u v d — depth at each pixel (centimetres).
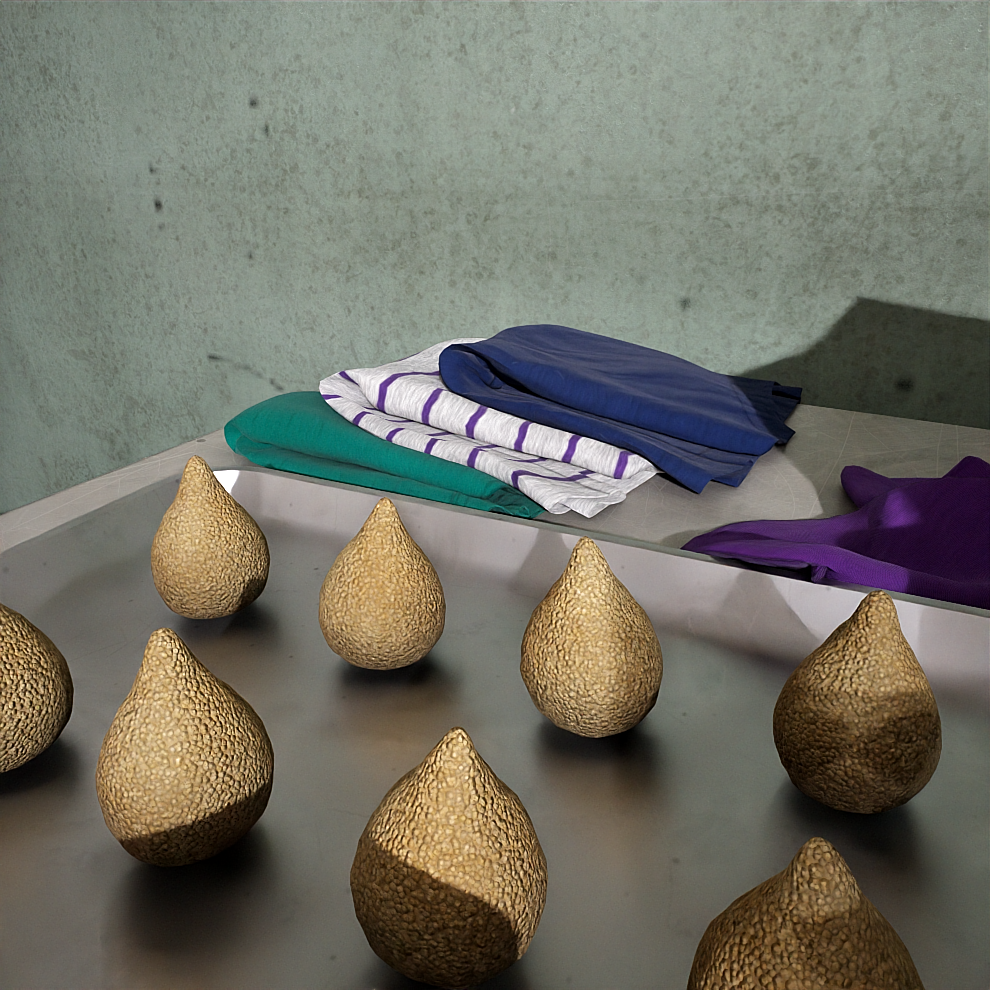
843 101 50.9
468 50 60.7
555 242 62.6
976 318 51.5
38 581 27.5
